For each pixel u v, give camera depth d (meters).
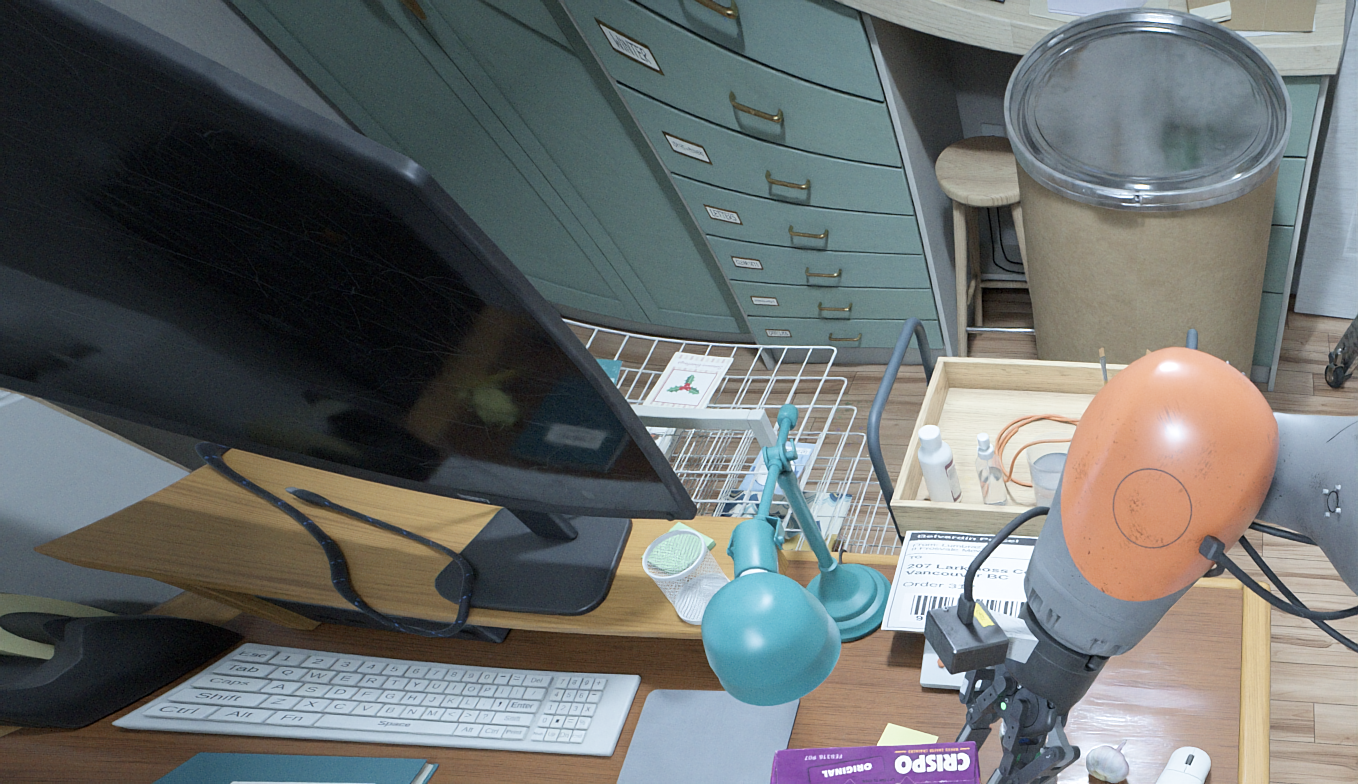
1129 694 1.100
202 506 1.078
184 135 0.724
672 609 1.039
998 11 1.703
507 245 2.398
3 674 1.051
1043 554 0.526
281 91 2.254
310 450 0.958
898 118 1.863
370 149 0.693
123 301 0.858
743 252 2.147
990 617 0.532
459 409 0.859
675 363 1.251
